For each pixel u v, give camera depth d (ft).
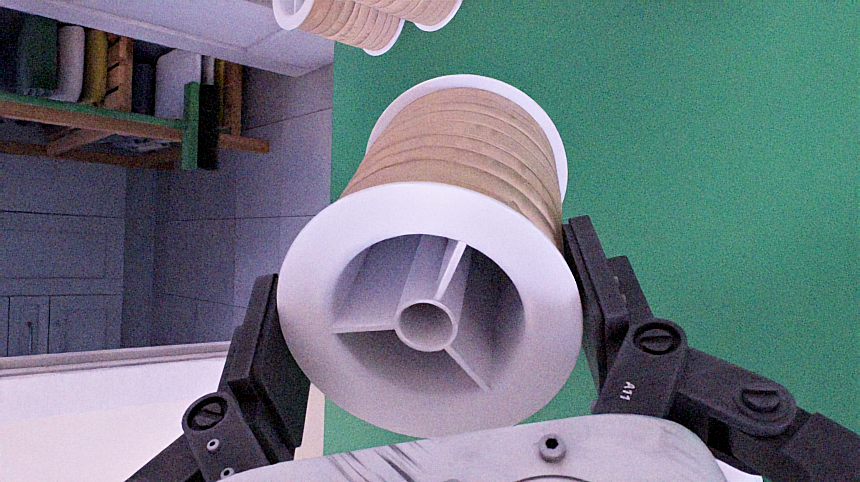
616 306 0.459
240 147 7.213
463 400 0.559
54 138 8.430
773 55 1.197
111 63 6.593
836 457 0.376
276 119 7.345
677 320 1.317
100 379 2.915
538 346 0.517
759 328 1.201
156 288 9.924
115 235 9.483
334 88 2.256
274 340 0.529
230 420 0.461
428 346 0.535
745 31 1.235
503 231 0.471
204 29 5.747
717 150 1.267
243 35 5.882
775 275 1.183
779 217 1.181
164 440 3.160
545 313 0.501
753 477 1.153
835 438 0.386
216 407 0.476
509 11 1.672
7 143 8.140
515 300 0.617
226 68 8.332
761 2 1.215
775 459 0.394
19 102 5.611
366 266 0.625
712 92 1.278
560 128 1.544
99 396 2.914
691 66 1.311
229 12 5.360
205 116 6.669
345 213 0.483
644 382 0.414
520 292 0.499
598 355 0.483
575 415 1.491
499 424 0.563
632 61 1.408
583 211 1.490
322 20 1.853
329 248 0.500
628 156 1.409
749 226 1.219
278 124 7.309
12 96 5.552
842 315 1.104
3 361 2.793
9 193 8.587
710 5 1.286
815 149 1.141
